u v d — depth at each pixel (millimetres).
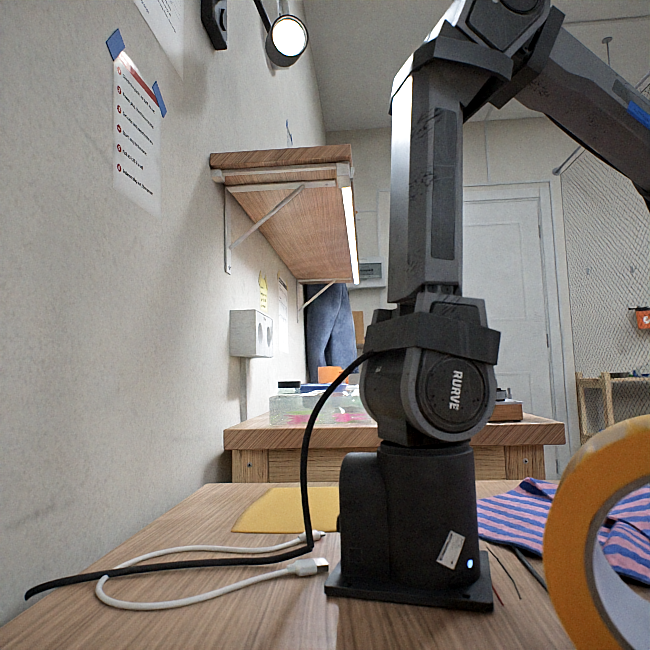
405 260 314
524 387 3092
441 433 279
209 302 705
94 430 398
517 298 3150
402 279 316
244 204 893
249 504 501
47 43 355
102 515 405
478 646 233
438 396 279
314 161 721
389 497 299
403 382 282
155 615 272
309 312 1773
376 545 300
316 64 2636
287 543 373
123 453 443
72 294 374
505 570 318
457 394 282
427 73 322
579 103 382
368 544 302
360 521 304
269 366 1126
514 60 354
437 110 321
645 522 367
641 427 194
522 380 3097
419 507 286
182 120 623
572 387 3067
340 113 3141
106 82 437
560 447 3027
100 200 419
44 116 348
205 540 395
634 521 368
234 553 364
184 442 591
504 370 3112
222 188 793
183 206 616
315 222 1012
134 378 469
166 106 572
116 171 448
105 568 342
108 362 423
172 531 420
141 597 295
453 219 316
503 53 317
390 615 265
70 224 375
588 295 3114
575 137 439
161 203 546
